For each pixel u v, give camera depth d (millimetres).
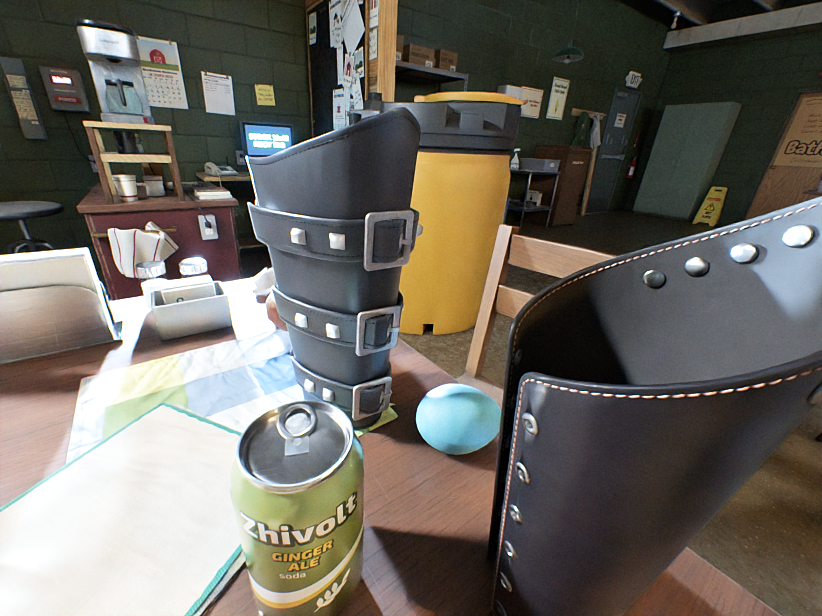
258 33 2798
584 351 188
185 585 206
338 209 226
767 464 1258
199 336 472
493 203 1840
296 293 280
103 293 468
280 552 153
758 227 136
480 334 875
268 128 2877
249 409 346
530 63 4458
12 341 396
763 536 1014
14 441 300
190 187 1985
